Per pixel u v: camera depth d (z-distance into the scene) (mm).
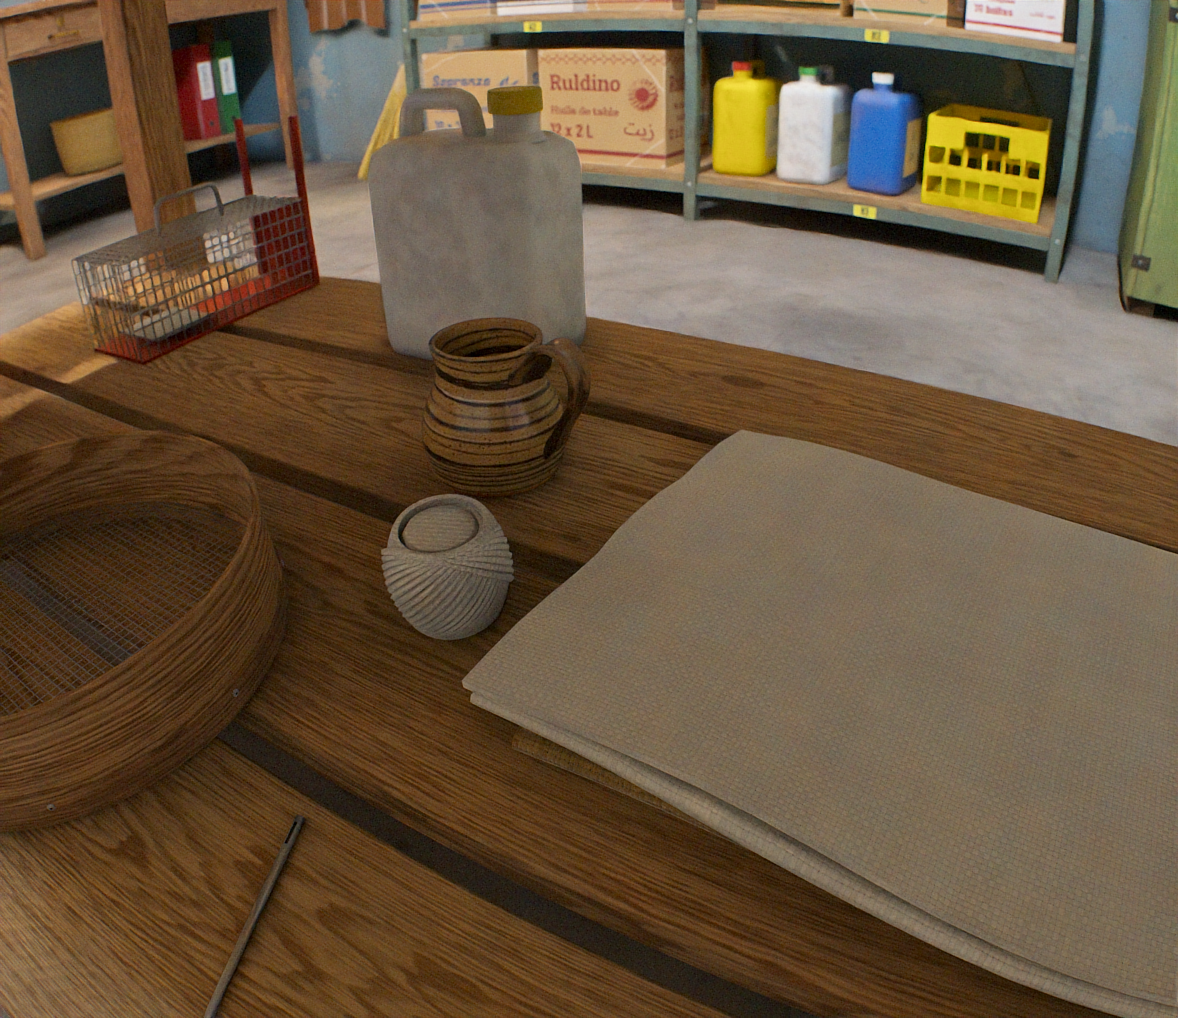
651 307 1501
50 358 837
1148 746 316
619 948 511
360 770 372
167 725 357
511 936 301
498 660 390
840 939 294
